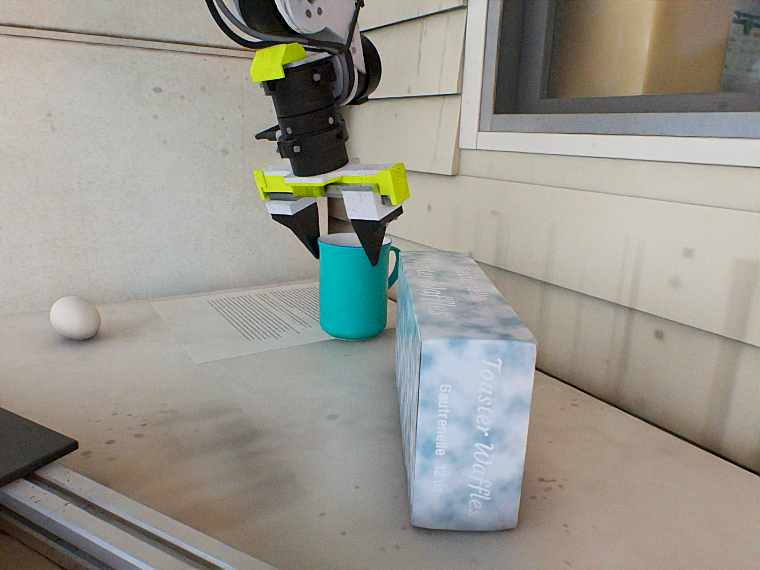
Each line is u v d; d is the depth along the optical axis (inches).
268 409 17.81
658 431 17.21
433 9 28.63
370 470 14.78
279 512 13.05
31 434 13.29
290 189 22.96
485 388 11.62
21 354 21.40
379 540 12.26
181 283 32.99
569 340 23.82
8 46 26.11
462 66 27.69
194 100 30.95
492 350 11.40
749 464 18.04
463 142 28.33
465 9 27.15
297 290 30.98
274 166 23.75
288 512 13.06
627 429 17.28
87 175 29.08
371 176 19.99
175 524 10.79
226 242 33.82
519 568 11.59
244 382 19.64
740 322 17.79
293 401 18.39
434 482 12.19
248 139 33.04
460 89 27.96
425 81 29.89
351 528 12.60
